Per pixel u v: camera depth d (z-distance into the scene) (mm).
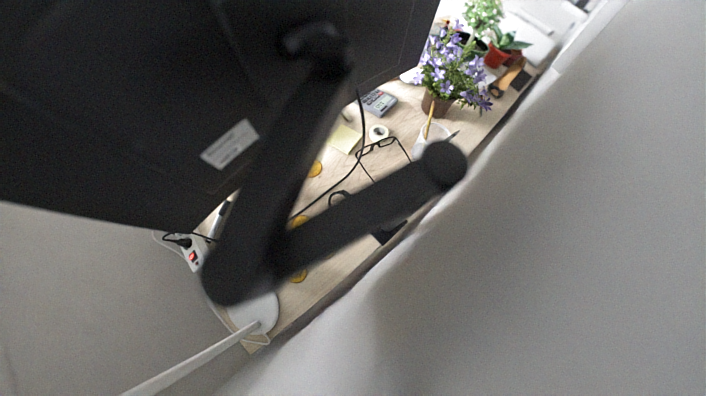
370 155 516
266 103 164
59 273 169
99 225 344
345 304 297
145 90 75
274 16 98
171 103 97
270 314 385
